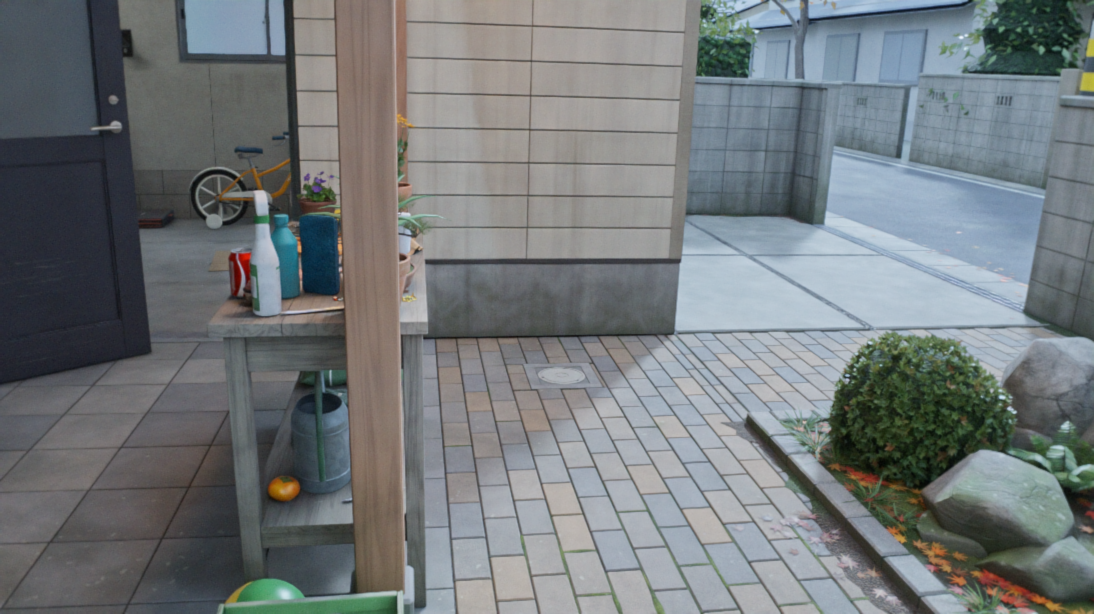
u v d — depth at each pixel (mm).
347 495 2066
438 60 3681
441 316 4017
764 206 7930
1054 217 4594
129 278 3560
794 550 2321
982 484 2285
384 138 1532
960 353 2666
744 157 7764
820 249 6430
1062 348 2845
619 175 3950
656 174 3975
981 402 2566
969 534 2269
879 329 4410
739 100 7604
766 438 2994
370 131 1525
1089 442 2794
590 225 3998
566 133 3857
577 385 3502
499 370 3644
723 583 2166
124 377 3415
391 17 1475
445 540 2324
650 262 4093
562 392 3432
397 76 3572
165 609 1978
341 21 1464
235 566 2164
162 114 6625
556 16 3703
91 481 2565
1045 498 2233
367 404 1673
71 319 3434
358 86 1500
